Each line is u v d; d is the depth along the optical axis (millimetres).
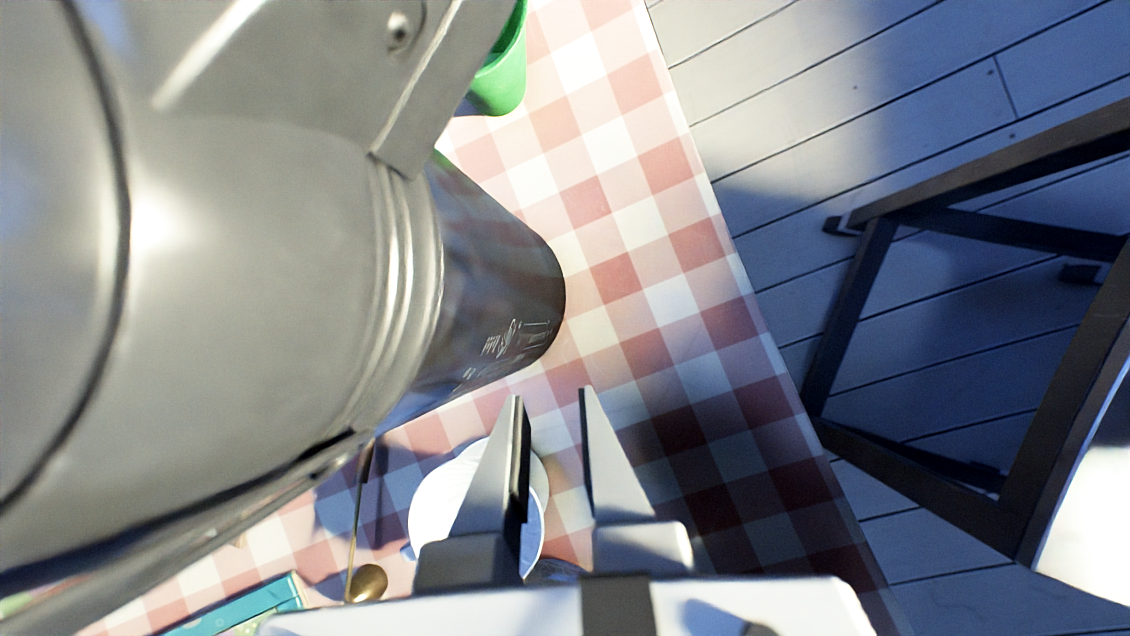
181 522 82
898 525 1092
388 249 98
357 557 450
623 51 398
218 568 468
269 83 67
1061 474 451
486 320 174
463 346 157
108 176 55
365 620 85
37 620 59
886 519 1095
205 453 72
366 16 74
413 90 92
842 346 894
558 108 407
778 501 398
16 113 53
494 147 416
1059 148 578
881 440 894
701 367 401
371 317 95
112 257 56
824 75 1070
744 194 1099
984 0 1034
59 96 54
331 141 81
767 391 395
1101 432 440
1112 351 449
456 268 134
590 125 404
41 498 60
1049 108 1030
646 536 100
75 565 75
